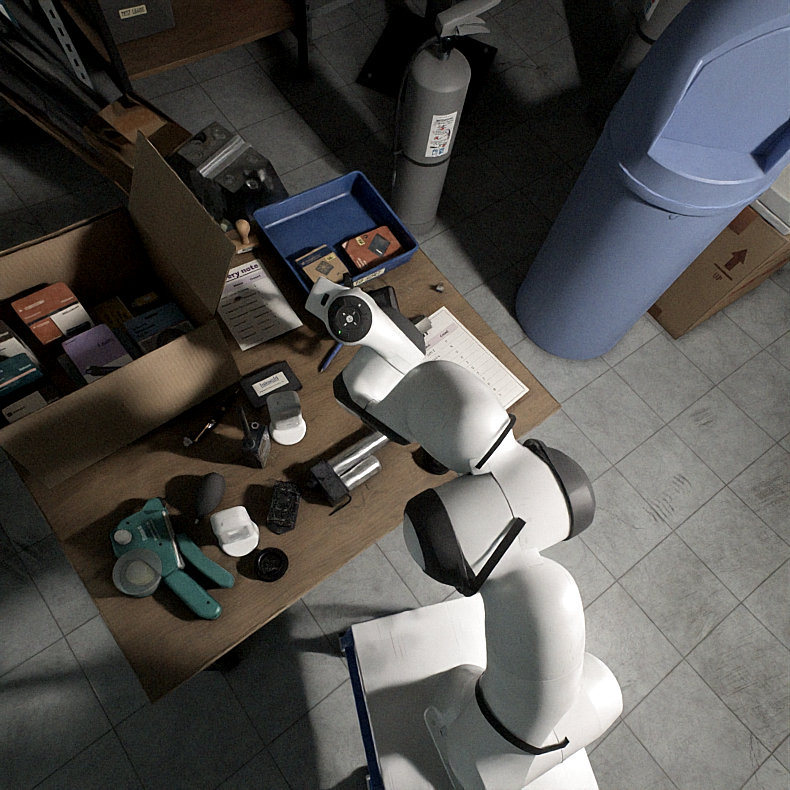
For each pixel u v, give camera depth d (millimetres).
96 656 1600
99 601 966
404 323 860
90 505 1025
